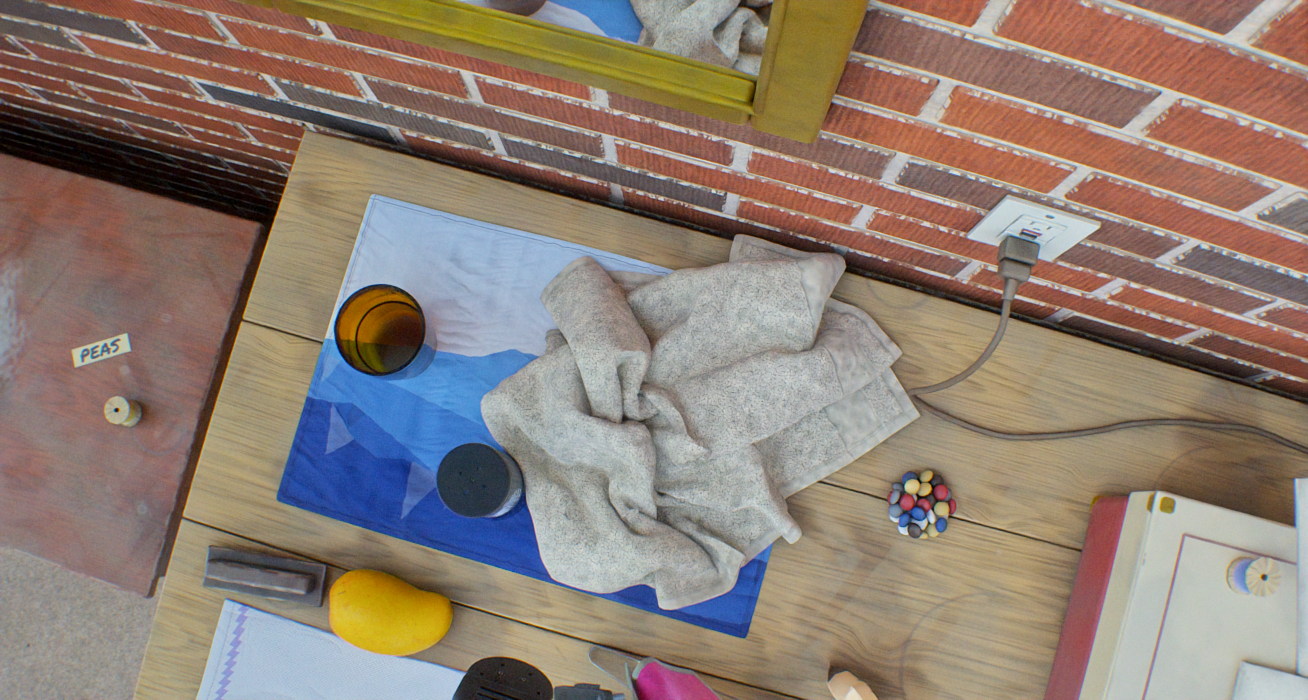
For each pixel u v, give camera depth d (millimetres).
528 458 1044
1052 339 1104
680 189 1041
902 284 1155
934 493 1068
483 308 1107
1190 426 1093
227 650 1062
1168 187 716
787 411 1040
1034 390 1098
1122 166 707
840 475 1087
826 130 796
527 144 1030
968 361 1101
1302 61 513
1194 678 900
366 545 1078
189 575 1073
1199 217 749
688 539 1043
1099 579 995
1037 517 1082
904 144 780
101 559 1311
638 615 1070
